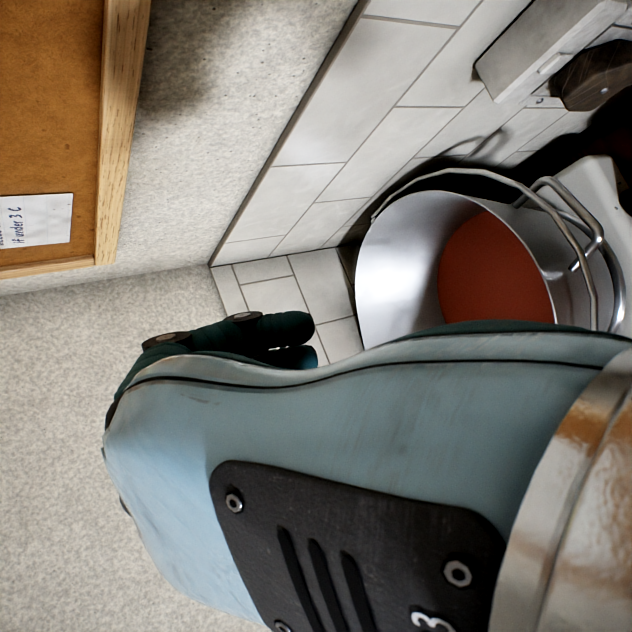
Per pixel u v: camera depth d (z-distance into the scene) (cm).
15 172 29.4
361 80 31.9
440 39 30.5
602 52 30.0
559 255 41.5
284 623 7.0
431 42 30.5
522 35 30.6
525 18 30.2
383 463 5.3
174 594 45.8
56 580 42.5
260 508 6.2
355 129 37.8
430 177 47.5
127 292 53.3
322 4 25.6
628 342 5.3
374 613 5.4
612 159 50.5
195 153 35.1
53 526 43.7
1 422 44.6
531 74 31.1
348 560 5.3
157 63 25.8
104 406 48.6
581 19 27.5
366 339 61.7
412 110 37.8
